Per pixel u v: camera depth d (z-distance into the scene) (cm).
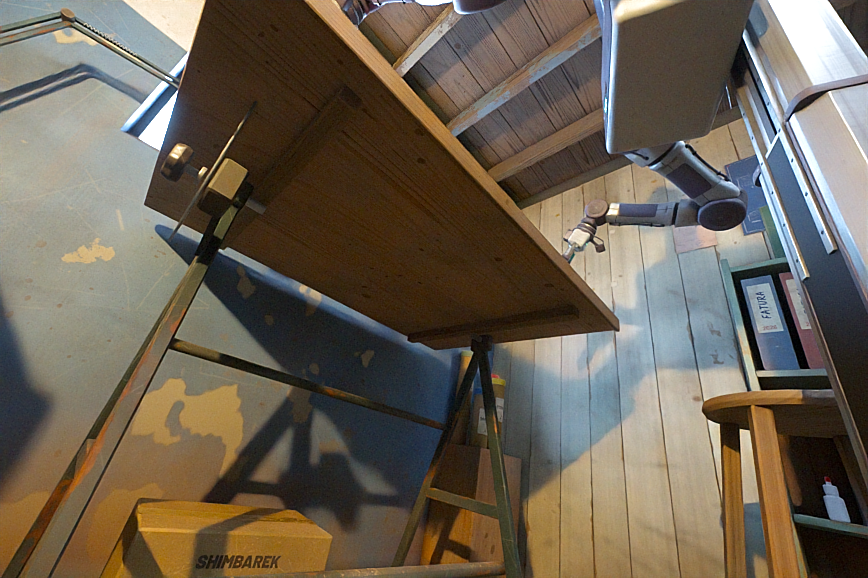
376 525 129.8
